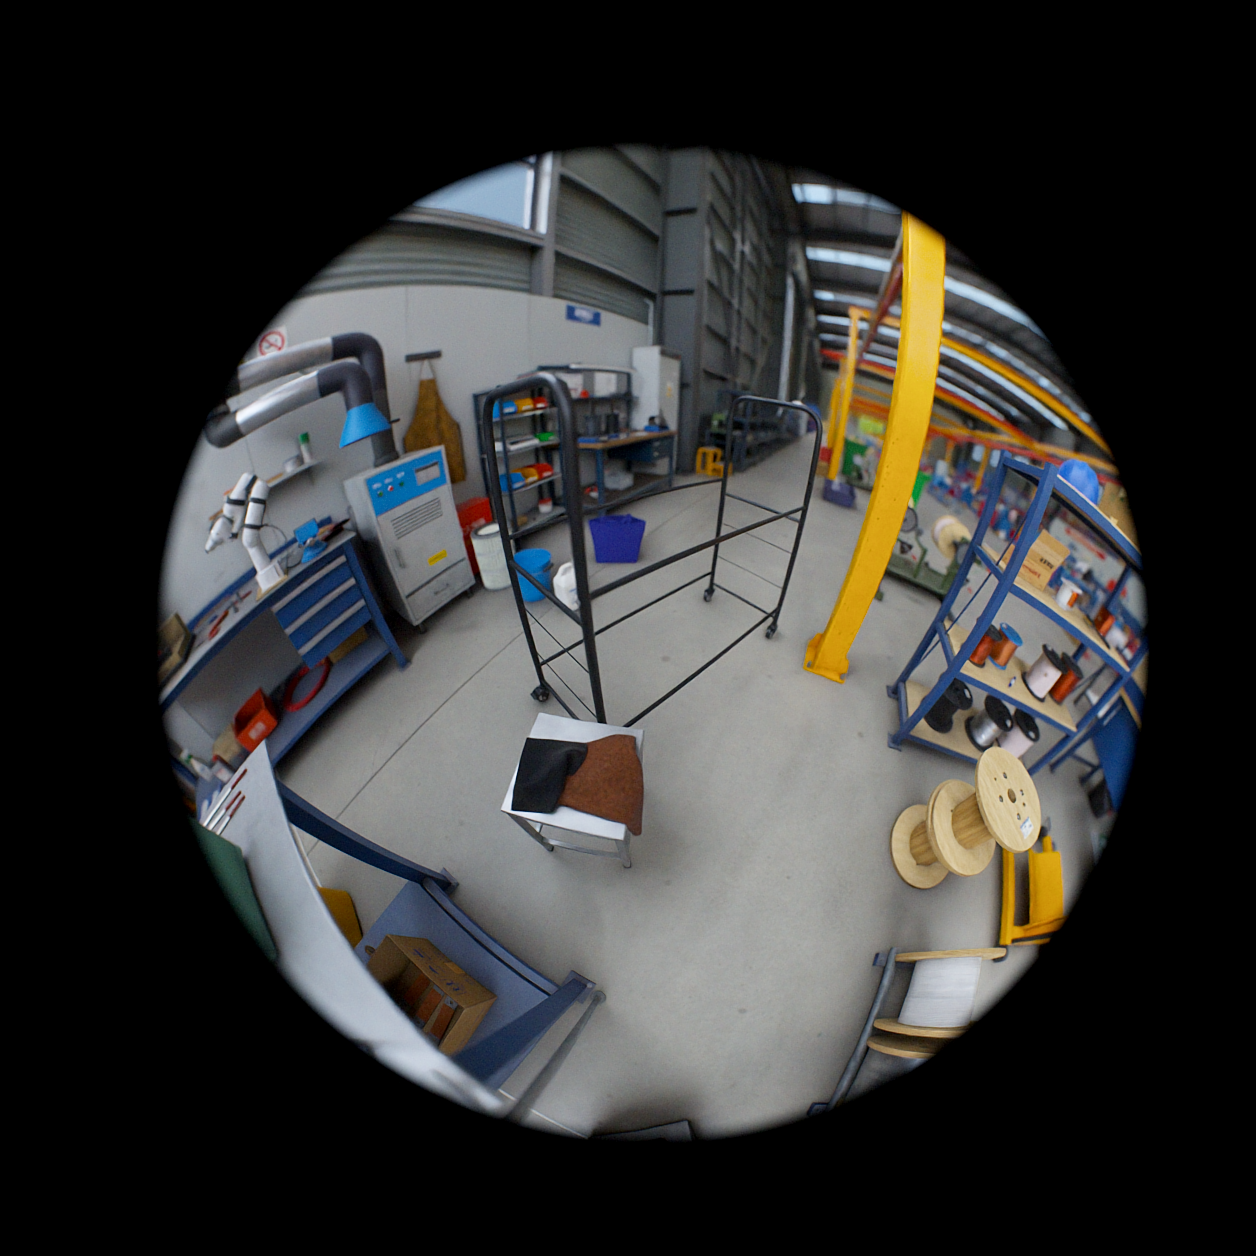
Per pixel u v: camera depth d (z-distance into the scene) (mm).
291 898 135
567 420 446
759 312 6492
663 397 3478
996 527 6859
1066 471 355
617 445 2701
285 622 802
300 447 860
